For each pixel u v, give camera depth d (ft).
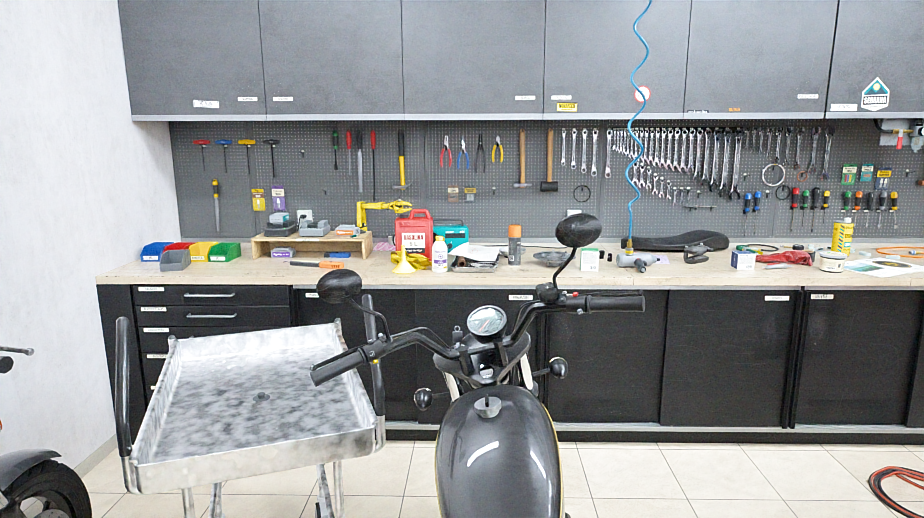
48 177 8.343
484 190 11.665
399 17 9.852
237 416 6.094
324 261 9.859
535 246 11.446
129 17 9.946
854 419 9.765
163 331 9.506
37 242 8.138
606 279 9.180
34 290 8.085
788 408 9.622
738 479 8.943
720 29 9.782
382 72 10.046
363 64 10.025
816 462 9.386
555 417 9.874
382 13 9.844
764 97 9.997
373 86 10.099
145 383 9.777
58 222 8.543
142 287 9.355
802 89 9.956
